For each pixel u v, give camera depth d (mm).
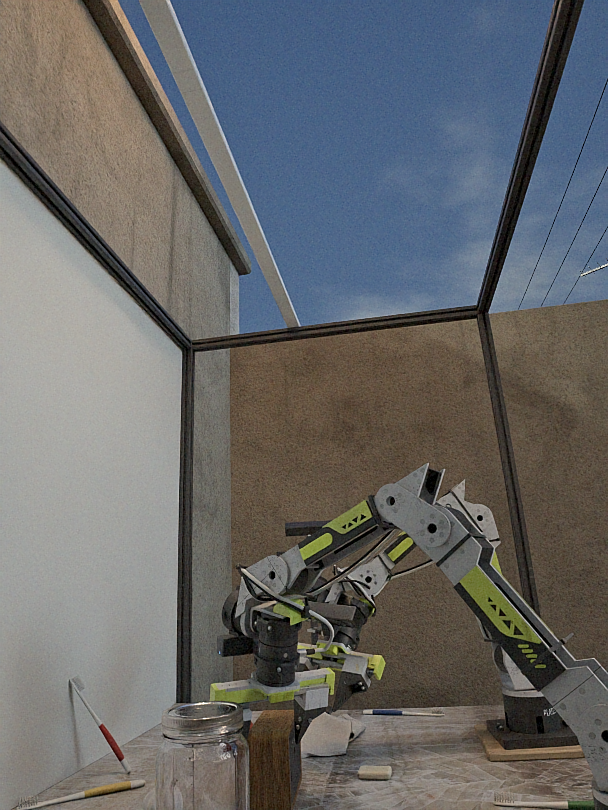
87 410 1060
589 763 480
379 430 2129
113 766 916
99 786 819
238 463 2199
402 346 2220
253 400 2273
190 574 1423
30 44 1110
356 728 1040
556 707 512
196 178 2021
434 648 1850
